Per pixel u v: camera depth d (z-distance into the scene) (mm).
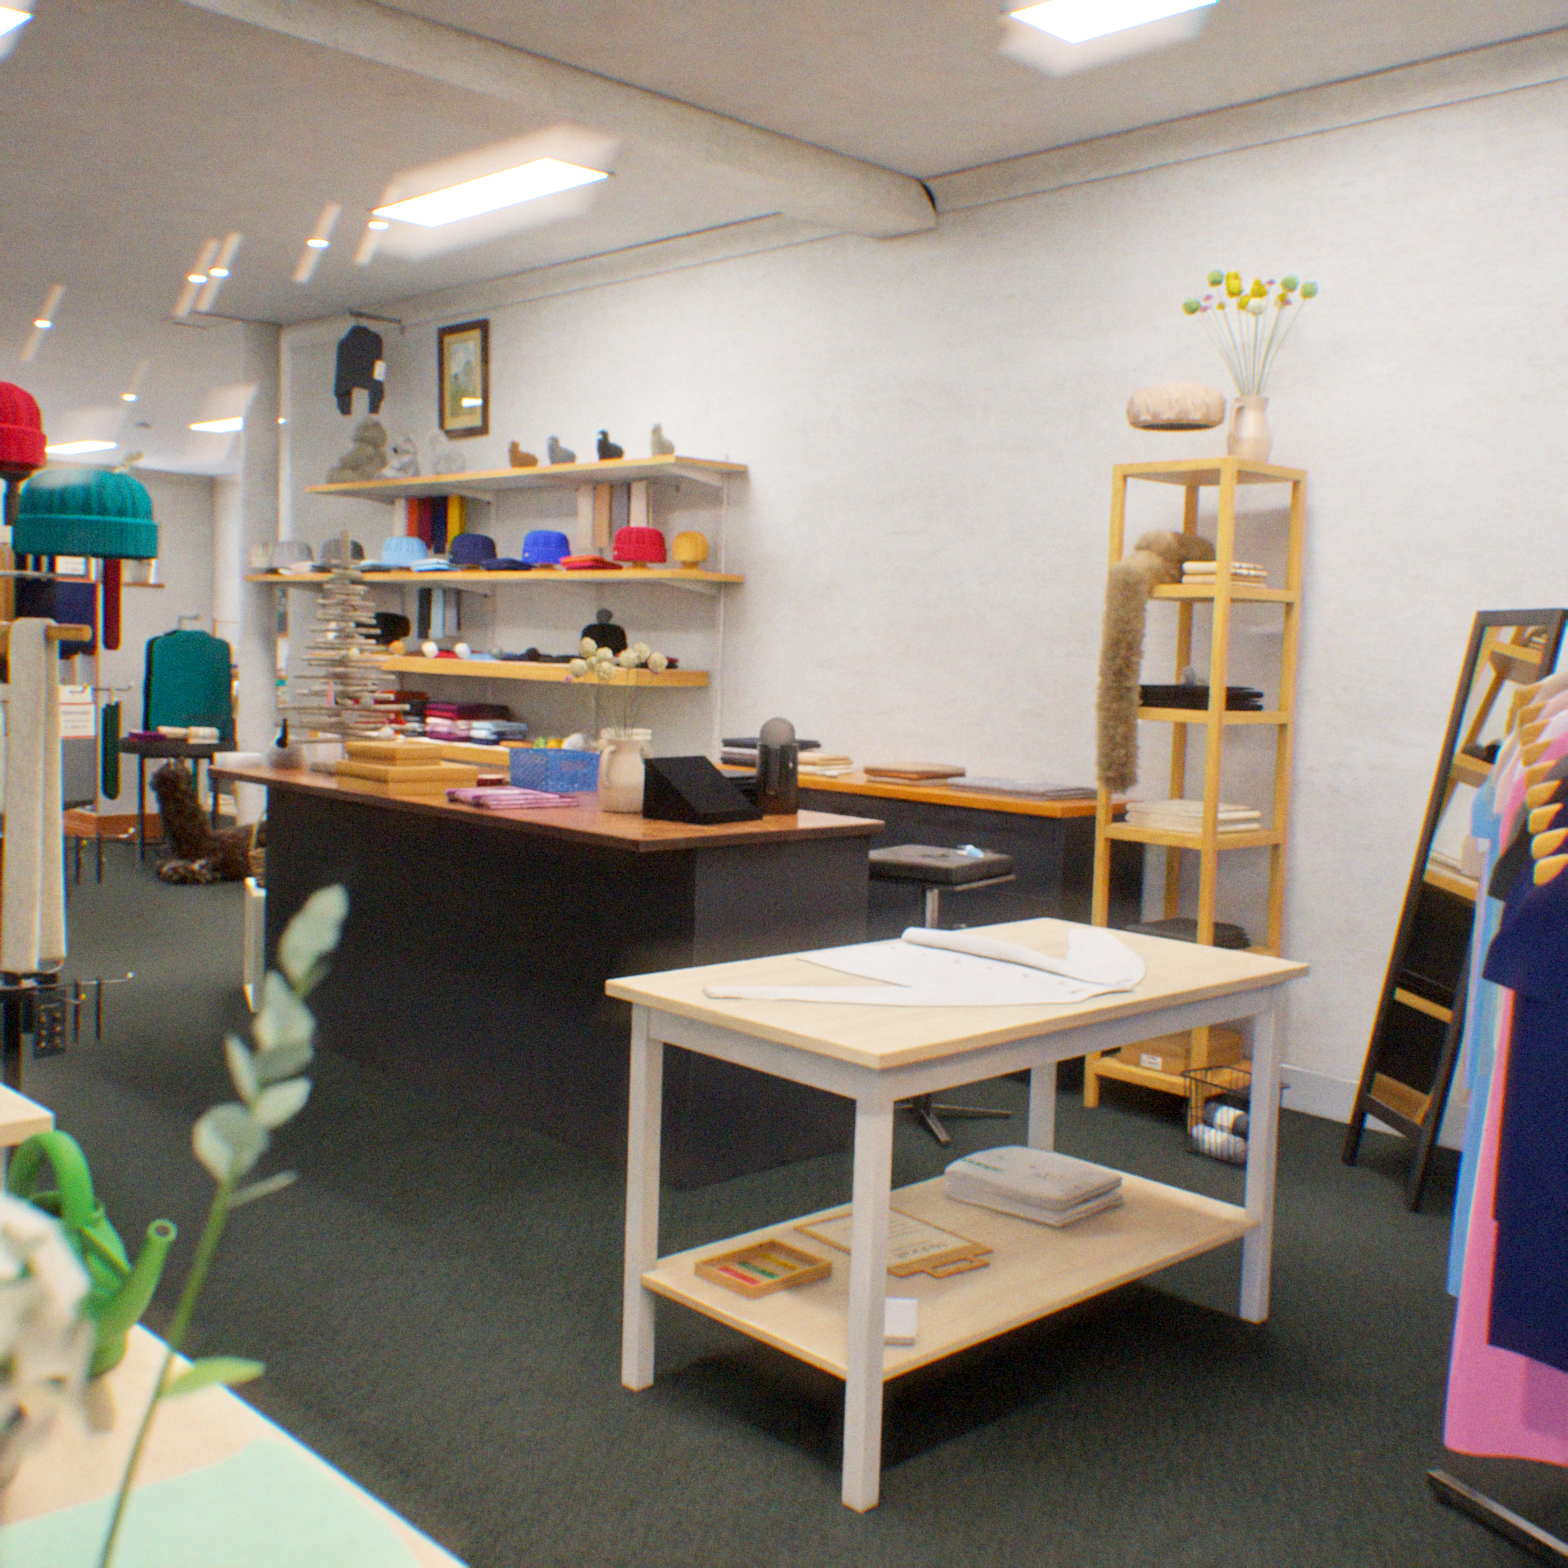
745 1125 4354
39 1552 1208
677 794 4401
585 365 7678
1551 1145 1944
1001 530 5974
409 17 4628
